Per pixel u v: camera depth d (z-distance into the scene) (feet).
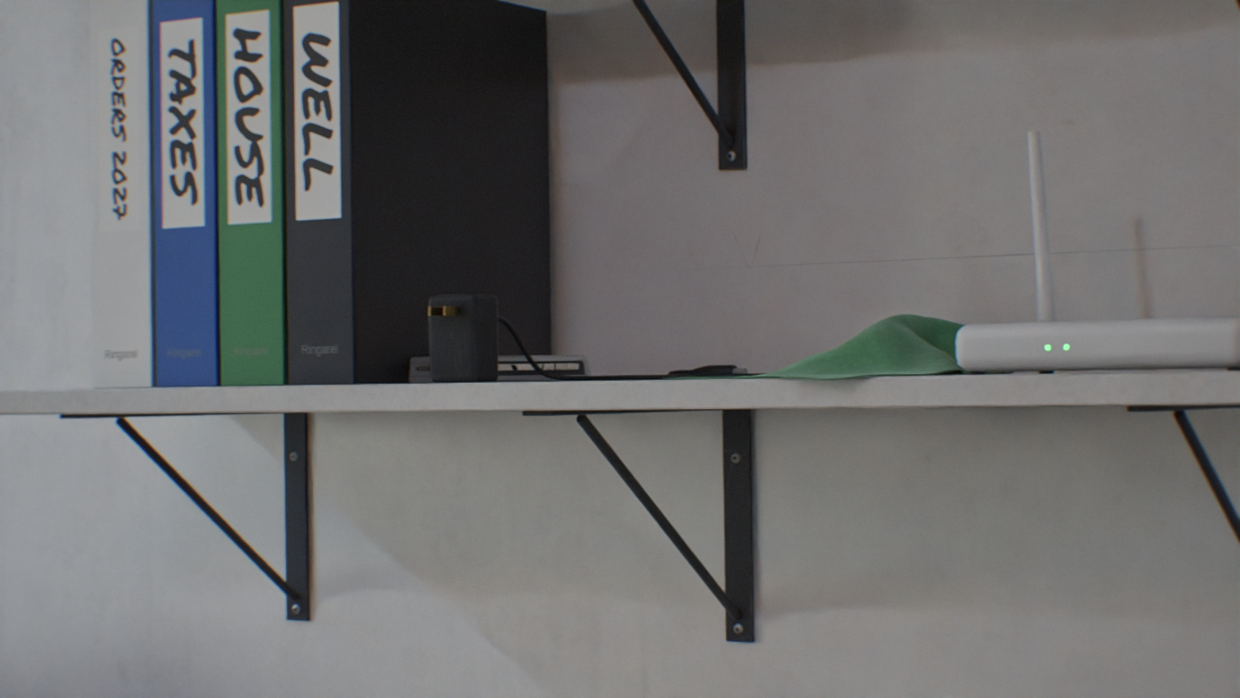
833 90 6.435
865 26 6.388
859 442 6.393
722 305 6.604
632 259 6.750
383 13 6.201
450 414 7.063
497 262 6.620
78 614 7.807
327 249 6.112
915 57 6.314
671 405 5.528
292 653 7.358
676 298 6.678
